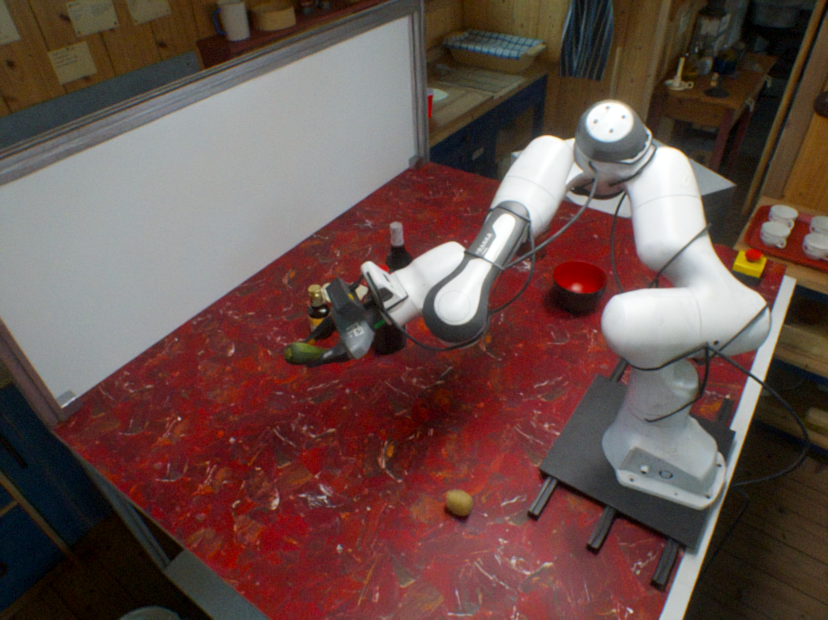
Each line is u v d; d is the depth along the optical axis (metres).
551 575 0.970
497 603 0.939
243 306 1.545
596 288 1.486
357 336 0.980
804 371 1.951
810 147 1.948
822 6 1.759
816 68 1.815
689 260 0.888
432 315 0.886
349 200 1.893
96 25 1.841
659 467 1.031
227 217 1.499
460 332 0.880
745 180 3.763
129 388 1.335
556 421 1.215
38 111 1.772
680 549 0.994
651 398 0.959
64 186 1.130
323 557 1.011
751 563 1.871
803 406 2.186
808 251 1.796
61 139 1.056
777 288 1.512
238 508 1.090
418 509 1.074
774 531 1.949
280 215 1.656
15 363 1.140
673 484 1.042
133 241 1.299
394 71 1.848
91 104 1.893
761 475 2.116
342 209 1.880
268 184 1.576
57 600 1.868
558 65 3.244
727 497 2.055
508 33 3.318
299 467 1.155
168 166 1.305
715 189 2.061
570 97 3.304
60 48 1.783
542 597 0.944
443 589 0.960
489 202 1.901
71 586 1.903
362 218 1.857
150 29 1.987
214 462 1.171
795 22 3.860
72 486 1.789
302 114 1.587
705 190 2.058
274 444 1.200
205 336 1.461
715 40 3.055
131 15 1.916
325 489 1.114
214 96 1.338
